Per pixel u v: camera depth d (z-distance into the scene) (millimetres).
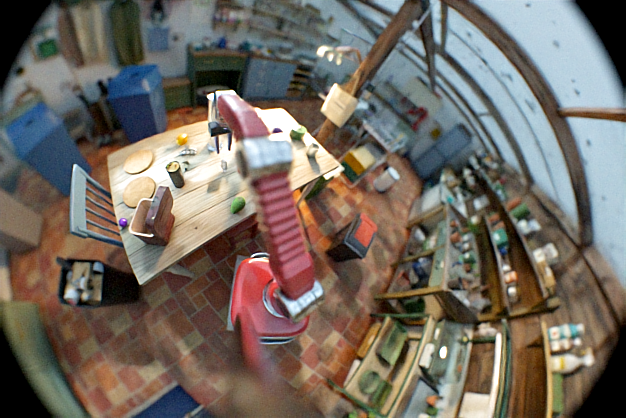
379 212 2496
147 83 793
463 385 483
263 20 1534
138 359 495
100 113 794
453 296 913
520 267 758
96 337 364
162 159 658
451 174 3374
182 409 439
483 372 447
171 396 464
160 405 373
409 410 443
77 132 619
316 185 1686
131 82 676
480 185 2298
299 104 3238
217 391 655
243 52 1579
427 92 3178
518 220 1042
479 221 1685
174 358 653
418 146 4392
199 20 999
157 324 720
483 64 702
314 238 1740
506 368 323
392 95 4084
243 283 537
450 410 386
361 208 2335
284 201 326
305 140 1277
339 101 1214
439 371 625
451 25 613
